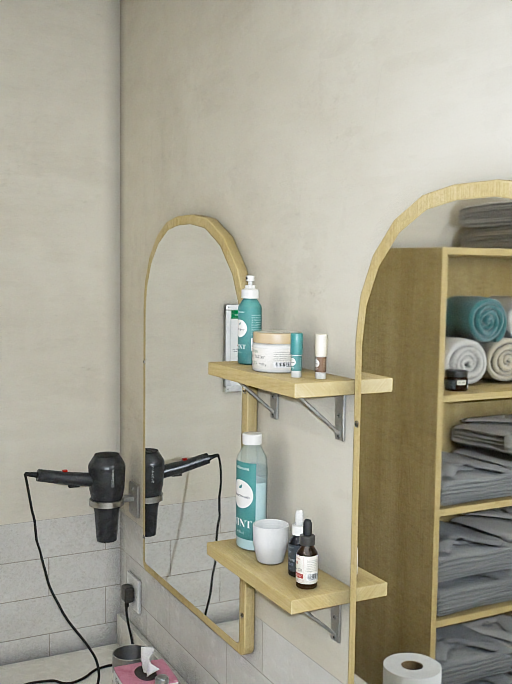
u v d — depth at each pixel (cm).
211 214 174.7
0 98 208.1
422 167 115.6
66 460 222.8
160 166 198.3
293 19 144.2
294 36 144.0
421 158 115.8
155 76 199.5
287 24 145.9
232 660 171.9
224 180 169.0
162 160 197.1
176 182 190.3
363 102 127.2
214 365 149.3
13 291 213.2
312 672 144.7
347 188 131.5
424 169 115.3
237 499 151.2
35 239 214.6
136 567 220.4
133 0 210.8
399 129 119.8
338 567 136.7
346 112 131.1
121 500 214.3
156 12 197.8
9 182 210.6
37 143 212.9
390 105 121.5
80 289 220.8
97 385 224.9
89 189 219.8
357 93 128.5
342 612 136.0
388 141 122.1
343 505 134.9
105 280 223.6
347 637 135.0
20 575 219.7
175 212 191.2
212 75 172.5
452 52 109.8
